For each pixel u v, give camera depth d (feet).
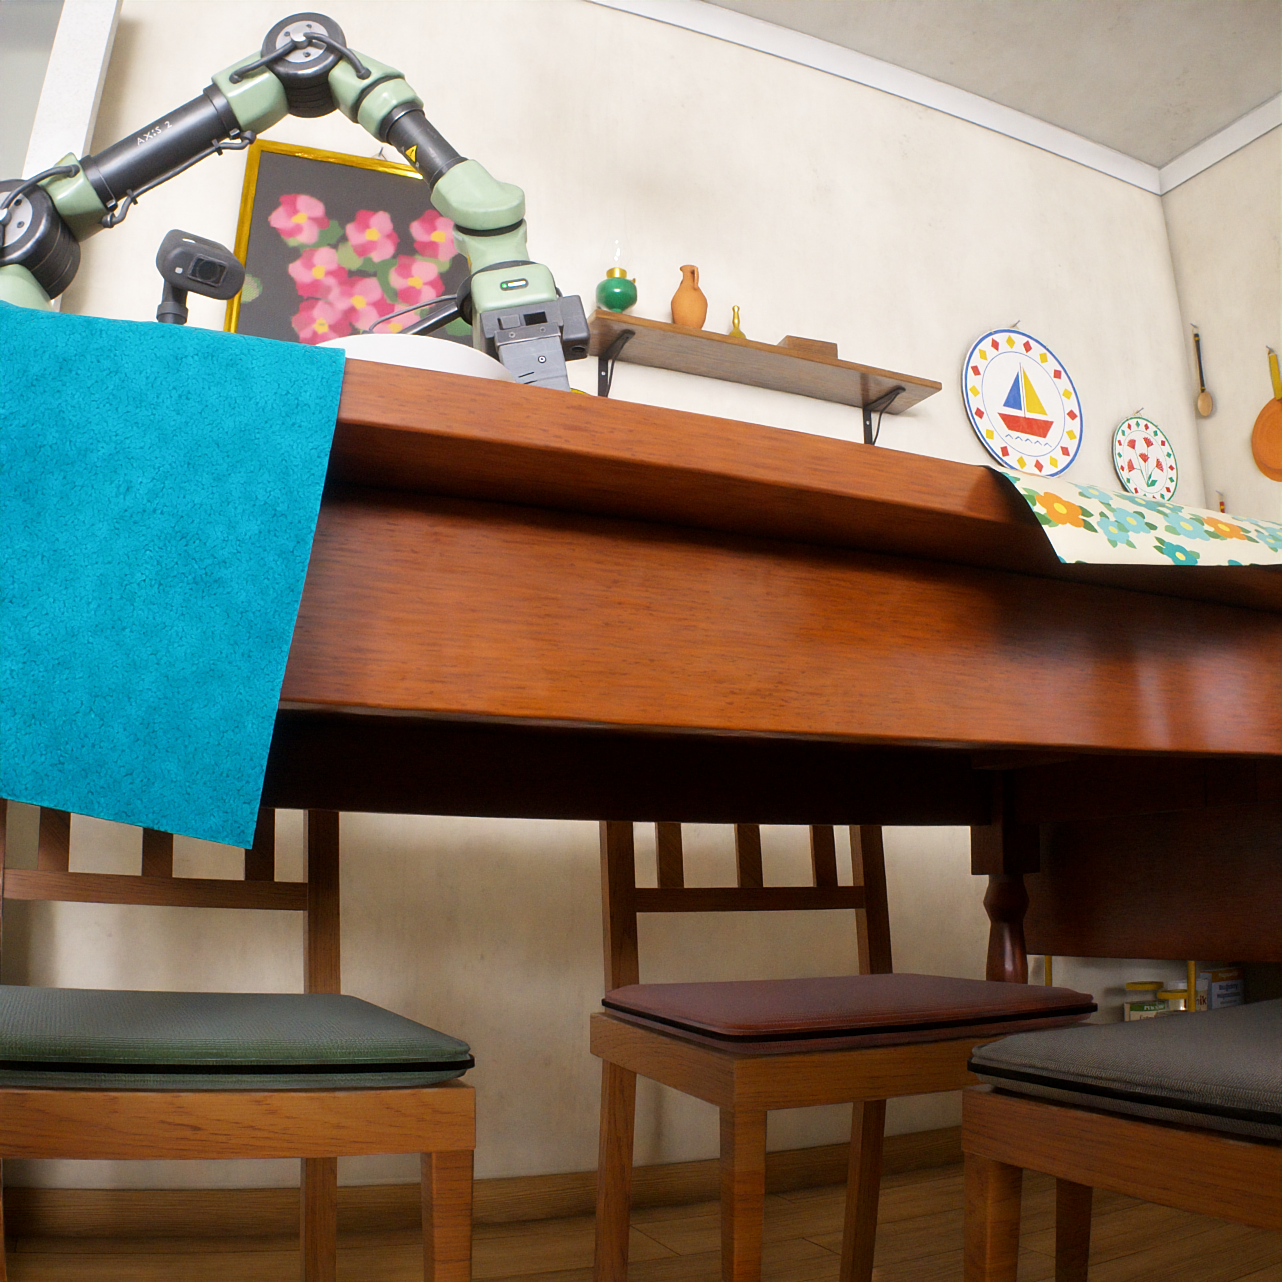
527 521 1.608
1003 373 8.832
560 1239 5.974
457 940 6.512
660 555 1.679
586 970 6.774
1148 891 4.442
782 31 8.458
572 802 4.180
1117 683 1.991
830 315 8.298
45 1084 2.531
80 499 1.177
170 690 1.173
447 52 7.459
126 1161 5.593
